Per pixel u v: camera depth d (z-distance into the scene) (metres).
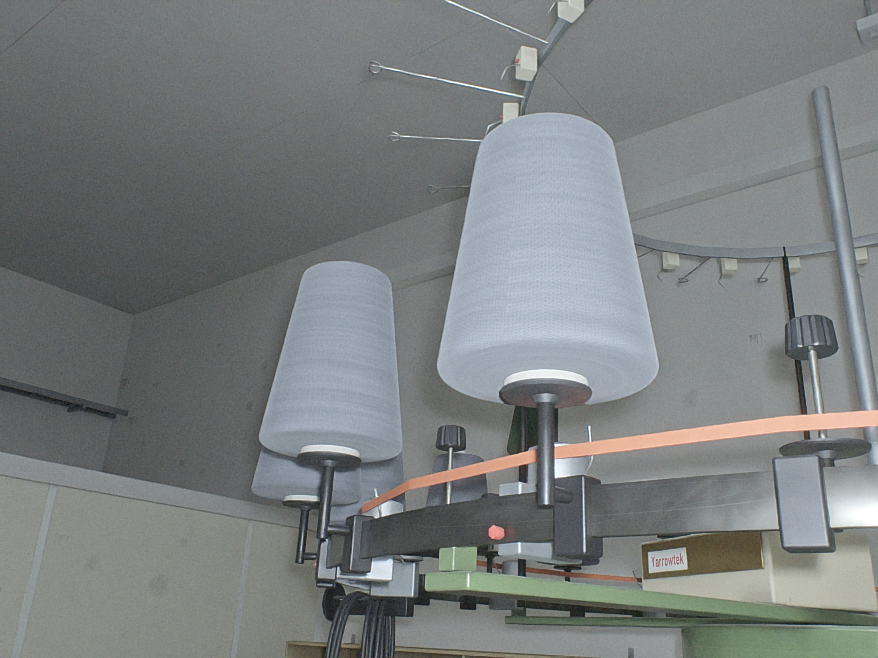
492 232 0.651
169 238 6.029
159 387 6.869
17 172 5.236
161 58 4.119
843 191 1.546
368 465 1.627
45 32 3.976
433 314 5.105
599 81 4.132
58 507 3.783
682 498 0.604
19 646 3.523
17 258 6.488
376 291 0.988
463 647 4.193
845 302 1.474
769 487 0.571
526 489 0.725
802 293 3.675
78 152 4.980
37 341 6.780
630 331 0.608
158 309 7.306
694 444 3.766
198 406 6.413
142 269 6.578
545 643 3.914
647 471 3.869
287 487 1.231
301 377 0.916
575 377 0.640
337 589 1.783
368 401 0.913
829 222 3.702
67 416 6.864
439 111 4.428
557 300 0.599
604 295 0.609
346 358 0.925
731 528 0.576
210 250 6.189
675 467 3.788
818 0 3.554
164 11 3.803
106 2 3.764
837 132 3.711
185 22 3.866
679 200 4.151
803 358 0.768
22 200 5.584
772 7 3.605
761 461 3.551
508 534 0.703
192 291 6.961
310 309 0.963
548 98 4.279
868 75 3.810
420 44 3.935
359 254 5.759
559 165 0.662
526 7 3.674
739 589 1.084
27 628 3.571
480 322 0.614
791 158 3.813
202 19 3.841
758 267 3.848
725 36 3.788
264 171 5.089
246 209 5.560
